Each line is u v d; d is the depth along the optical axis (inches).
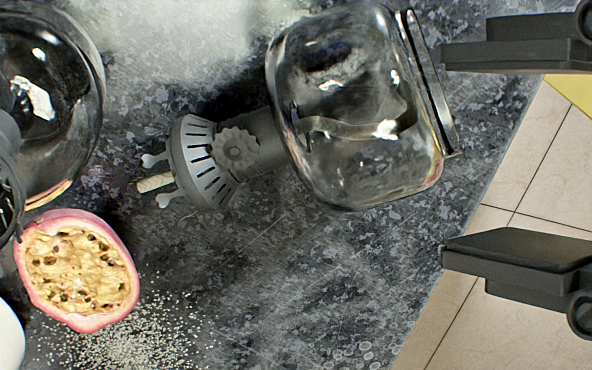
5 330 11.38
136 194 10.65
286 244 12.95
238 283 13.24
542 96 50.94
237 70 10.67
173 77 10.48
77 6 9.38
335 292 13.94
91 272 11.10
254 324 13.96
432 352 65.45
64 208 11.37
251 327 13.99
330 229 12.97
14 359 11.59
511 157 53.78
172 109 10.80
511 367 69.92
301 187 12.27
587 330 5.90
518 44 5.75
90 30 9.66
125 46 9.97
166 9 9.78
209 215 12.18
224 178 9.97
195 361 14.22
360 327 14.70
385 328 14.89
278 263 13.17
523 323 66.14
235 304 13.54
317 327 14.41
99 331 13.16
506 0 10.92
